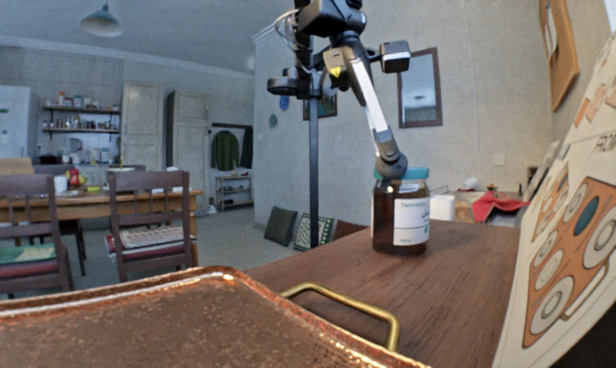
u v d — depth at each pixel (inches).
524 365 2.67
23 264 30.39
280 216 115.22
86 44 114.84
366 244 14.10
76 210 45.41
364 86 13.10
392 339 5.10
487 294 7.57
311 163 42.74
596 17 12.12
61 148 110.83
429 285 8.85
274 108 125.78
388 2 80.94
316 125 42.79
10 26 73.98
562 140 35.05
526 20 51.84
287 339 5.93
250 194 206.93
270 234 114.97
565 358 3.79
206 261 88.26
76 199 44.11
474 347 5.13
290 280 9.79
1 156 72.84
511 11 54.27
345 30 15.50
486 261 10.33
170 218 49.97
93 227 109.87
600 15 11.28
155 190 59.85
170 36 125.42
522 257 7.84
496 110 59.47
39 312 4.78
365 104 15.59
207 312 6.90
